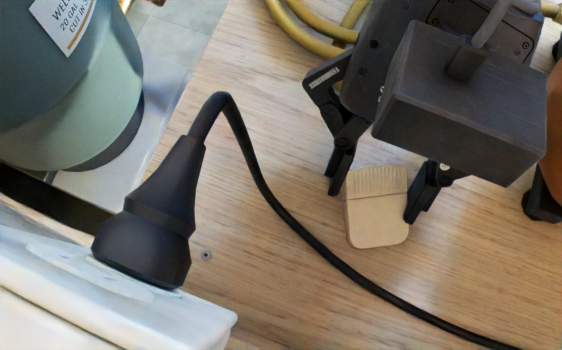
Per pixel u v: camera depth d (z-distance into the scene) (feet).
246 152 0.834
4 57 1.739
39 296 0.246
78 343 0.242
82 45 2.157
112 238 0.449
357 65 0.893
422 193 1.050
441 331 1.114
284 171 1.204
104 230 0.455
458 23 0.782
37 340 0.241
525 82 0.621
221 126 1.229
